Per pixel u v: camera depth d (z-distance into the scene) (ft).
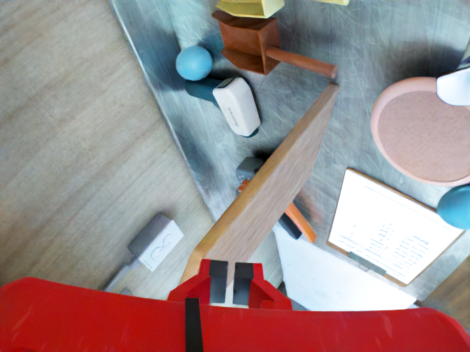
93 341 0.296
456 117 0.827
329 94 1.206
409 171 1.138
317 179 1.884
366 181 1.566
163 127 2.008
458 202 1.050
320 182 1.886
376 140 1.146
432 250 1.564
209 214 2.855
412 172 1.130
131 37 1.485
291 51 1.286
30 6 1.066
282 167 1.114
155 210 2.260
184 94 1.955
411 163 1.102
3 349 0.255
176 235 2.295
